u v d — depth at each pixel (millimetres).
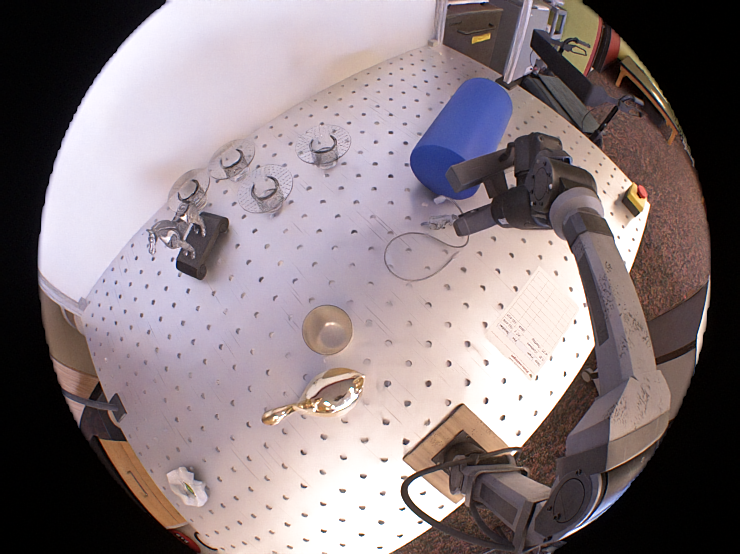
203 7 338
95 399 1137
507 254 604
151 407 487
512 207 343
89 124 316
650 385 107
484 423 475
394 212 643
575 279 580
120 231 595
